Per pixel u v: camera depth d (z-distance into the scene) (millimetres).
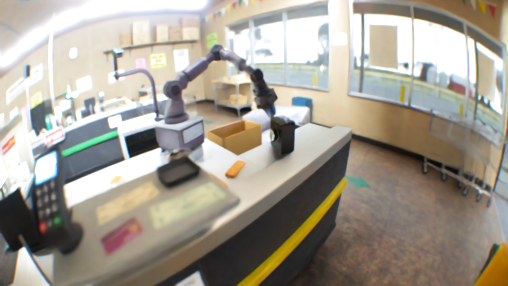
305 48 3691
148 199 367
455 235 988
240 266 589
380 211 1623
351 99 3184
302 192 772
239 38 5088
